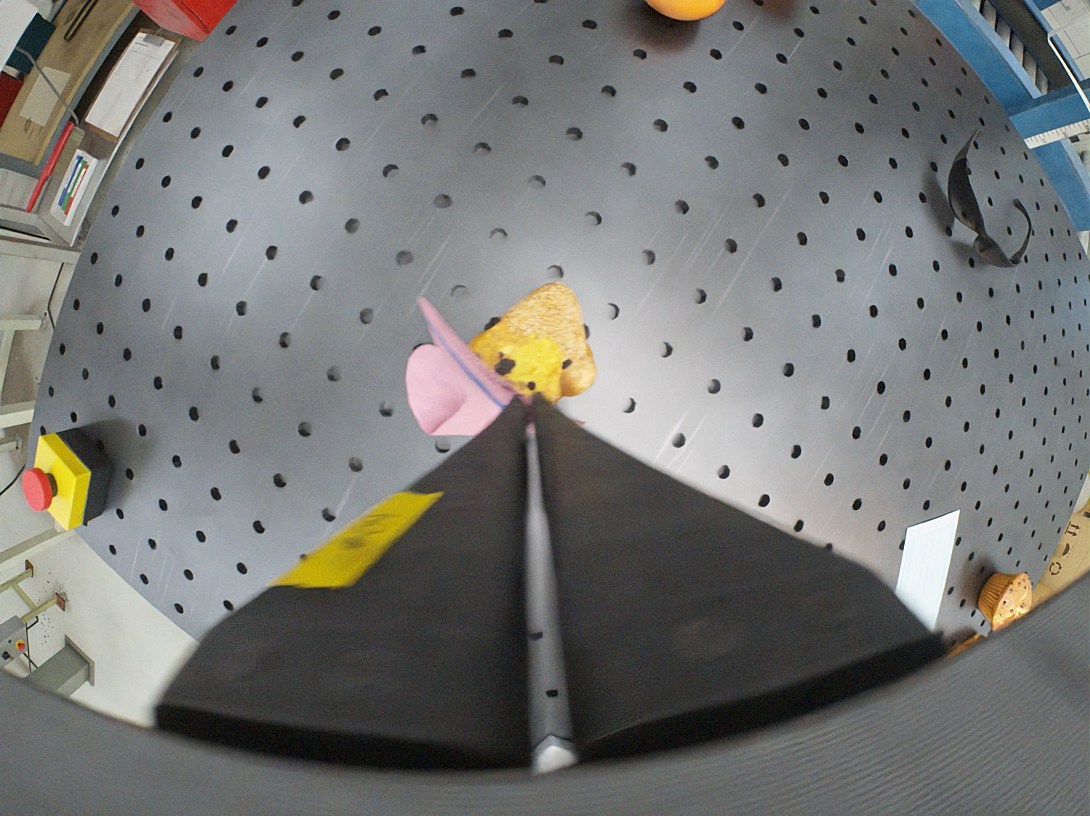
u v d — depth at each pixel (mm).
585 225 326
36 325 923
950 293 358
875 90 322
